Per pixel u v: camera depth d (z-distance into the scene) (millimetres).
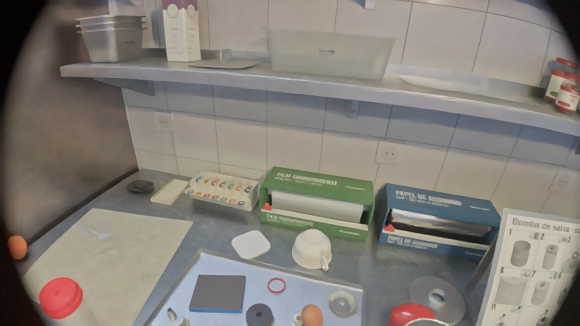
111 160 987
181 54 725
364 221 892
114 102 955
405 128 802
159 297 590
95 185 927
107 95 917
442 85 630
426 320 430
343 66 759
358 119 824
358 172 907
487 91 625
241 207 915
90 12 767
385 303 616
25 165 653
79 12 726
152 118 1008
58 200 781
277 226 850
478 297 628
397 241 787
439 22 651
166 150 1064
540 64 625
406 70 724
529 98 614
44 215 733
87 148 871
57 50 688
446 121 763
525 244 509
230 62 712
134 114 1020
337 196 792
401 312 518
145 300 577
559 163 723
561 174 729
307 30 740
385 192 838
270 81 563
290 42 766
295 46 768
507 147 749
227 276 647
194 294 592
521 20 592
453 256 762
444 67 699
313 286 652
